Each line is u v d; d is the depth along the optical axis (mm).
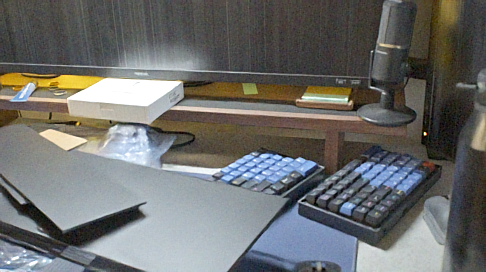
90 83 1051
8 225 606
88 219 574
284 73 871
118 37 929
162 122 1233
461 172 496
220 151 971
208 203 634
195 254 539
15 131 884
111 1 906
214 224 590
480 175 477
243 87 985
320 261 607
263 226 582
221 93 959
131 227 591
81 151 809
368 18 801
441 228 675
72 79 1083
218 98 939
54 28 958
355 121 810
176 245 555
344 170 804
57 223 567
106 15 919
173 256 537
